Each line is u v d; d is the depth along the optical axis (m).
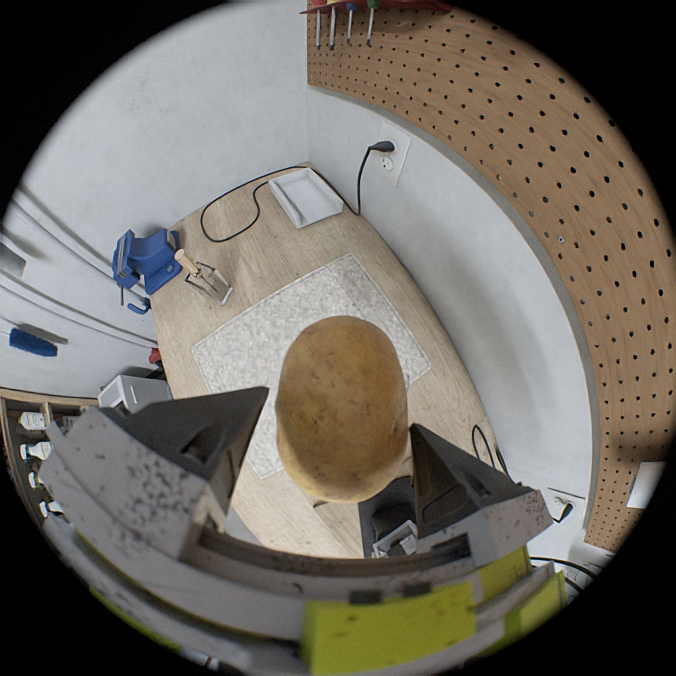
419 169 0.242
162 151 0.236
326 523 0.307
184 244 0.435
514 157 0.097
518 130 0.069
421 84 0.101
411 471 0.337
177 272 0.408
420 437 0.092
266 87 0.220
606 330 0.080
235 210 0.460
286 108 0.307
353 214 0.464
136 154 0.188
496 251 0.213
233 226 0.448
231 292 0.409
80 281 0.303
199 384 0.366
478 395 0.384
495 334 0.285
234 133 0.316
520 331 0.231
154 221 0.399
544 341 0.191
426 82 0.094
